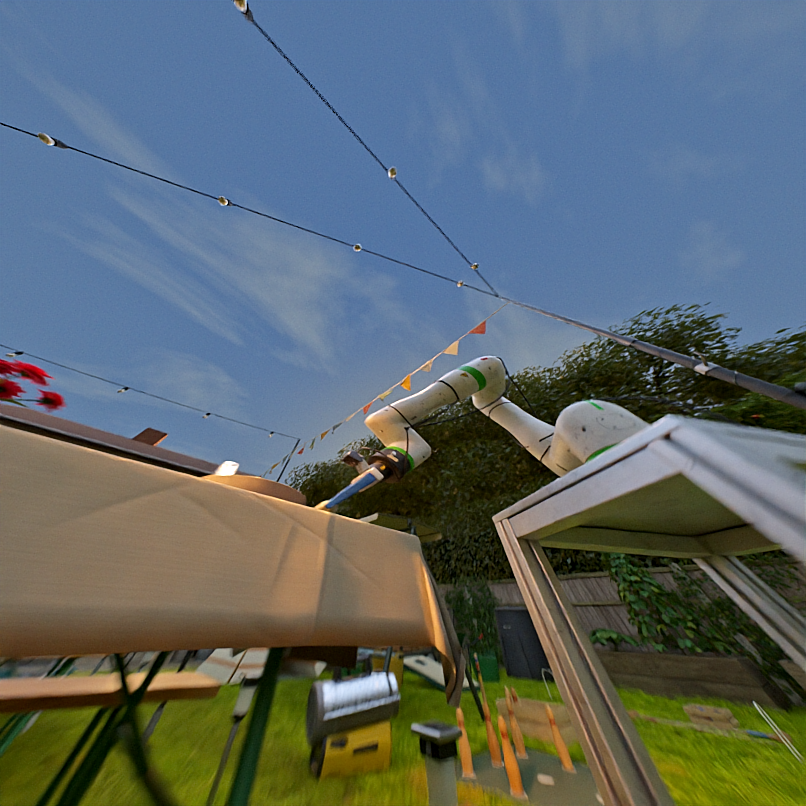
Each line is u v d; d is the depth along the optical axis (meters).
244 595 0.259
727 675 2.531
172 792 0.956
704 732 1.806
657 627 3.076
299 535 0.345
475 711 2.047
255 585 0.271
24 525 0.207
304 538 0.346
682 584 3.605
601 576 4.299
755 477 0.172
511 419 0.769
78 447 0.268
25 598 0.182
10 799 0.882
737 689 2.453
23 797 0.904
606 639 3.463
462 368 0.777
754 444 0.209
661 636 3.495
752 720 2.108
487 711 1.431
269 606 0.265
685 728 1.808
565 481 0.315
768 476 0.167
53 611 0.185
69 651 0.176
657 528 0.421
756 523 0.167
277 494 0.454
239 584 0.263
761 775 1.214
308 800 0.950
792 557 3.196
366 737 1.217
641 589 3.702
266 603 0.265
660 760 1.312
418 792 1.037
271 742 1.419
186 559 0.251
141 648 0.194
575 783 1.144
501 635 4.079
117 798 0.942
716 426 0.226
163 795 0.281
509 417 0.778
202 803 0.920
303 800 0.952
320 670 3.170
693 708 2.150
